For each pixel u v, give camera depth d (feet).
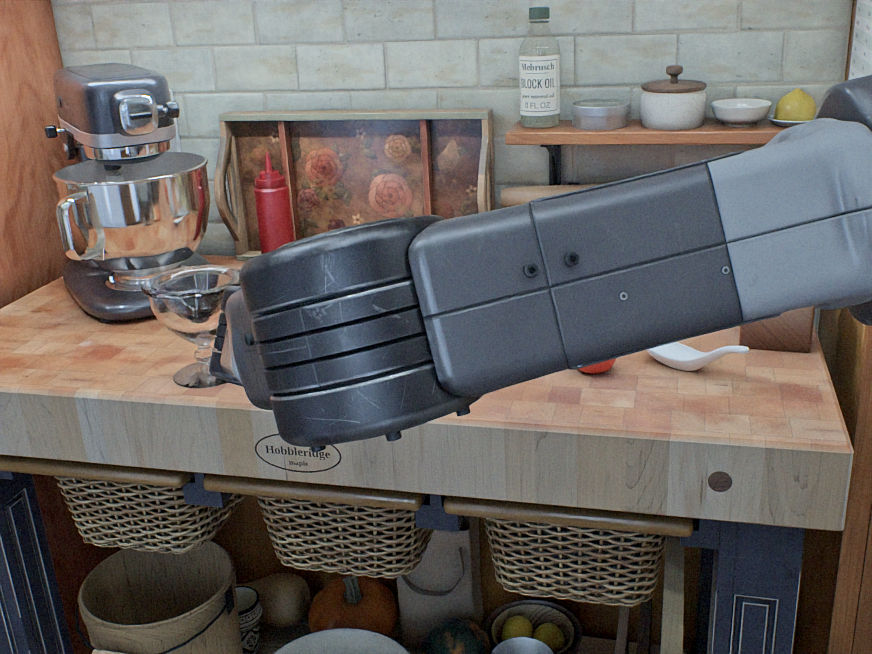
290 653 5.257
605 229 1.294
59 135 5.479
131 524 4.397
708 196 1.309
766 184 1.317
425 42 4.907
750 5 4.466
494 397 3.634
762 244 1.319
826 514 3.244
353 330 1.245
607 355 1.320
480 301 1.273
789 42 4.488
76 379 3.993
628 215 1.297
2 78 5.003
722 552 3.508
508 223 1.281
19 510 4.537
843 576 4.094
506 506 3.611
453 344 1.269
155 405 3.783
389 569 4.221
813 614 4.695
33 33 5.223
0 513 4.405
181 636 4.662
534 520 3.590
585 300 1.293
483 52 4.852
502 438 3.448
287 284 1.260
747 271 1.318
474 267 1.271
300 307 1.259
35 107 5.266
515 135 4.595
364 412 1.253
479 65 4.888
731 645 3.648
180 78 5.318
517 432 3.424
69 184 4.399
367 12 4.921
